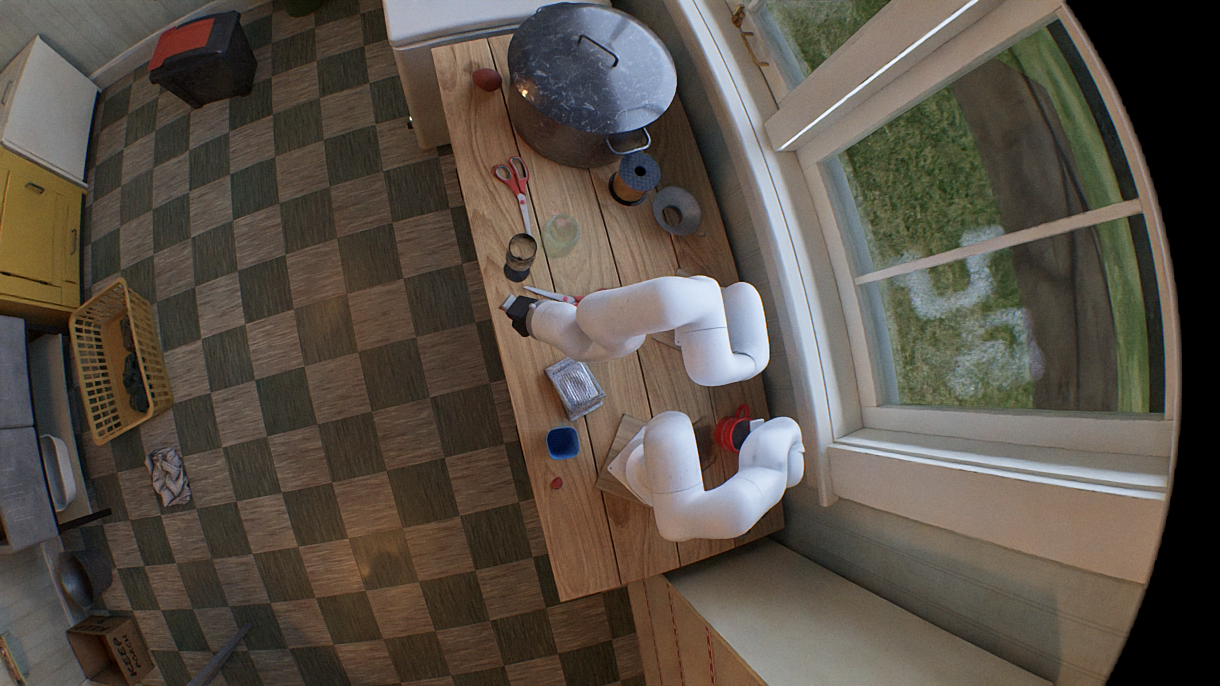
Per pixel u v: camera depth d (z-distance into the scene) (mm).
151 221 2032
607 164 1252
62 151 1655
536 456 1251
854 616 837
